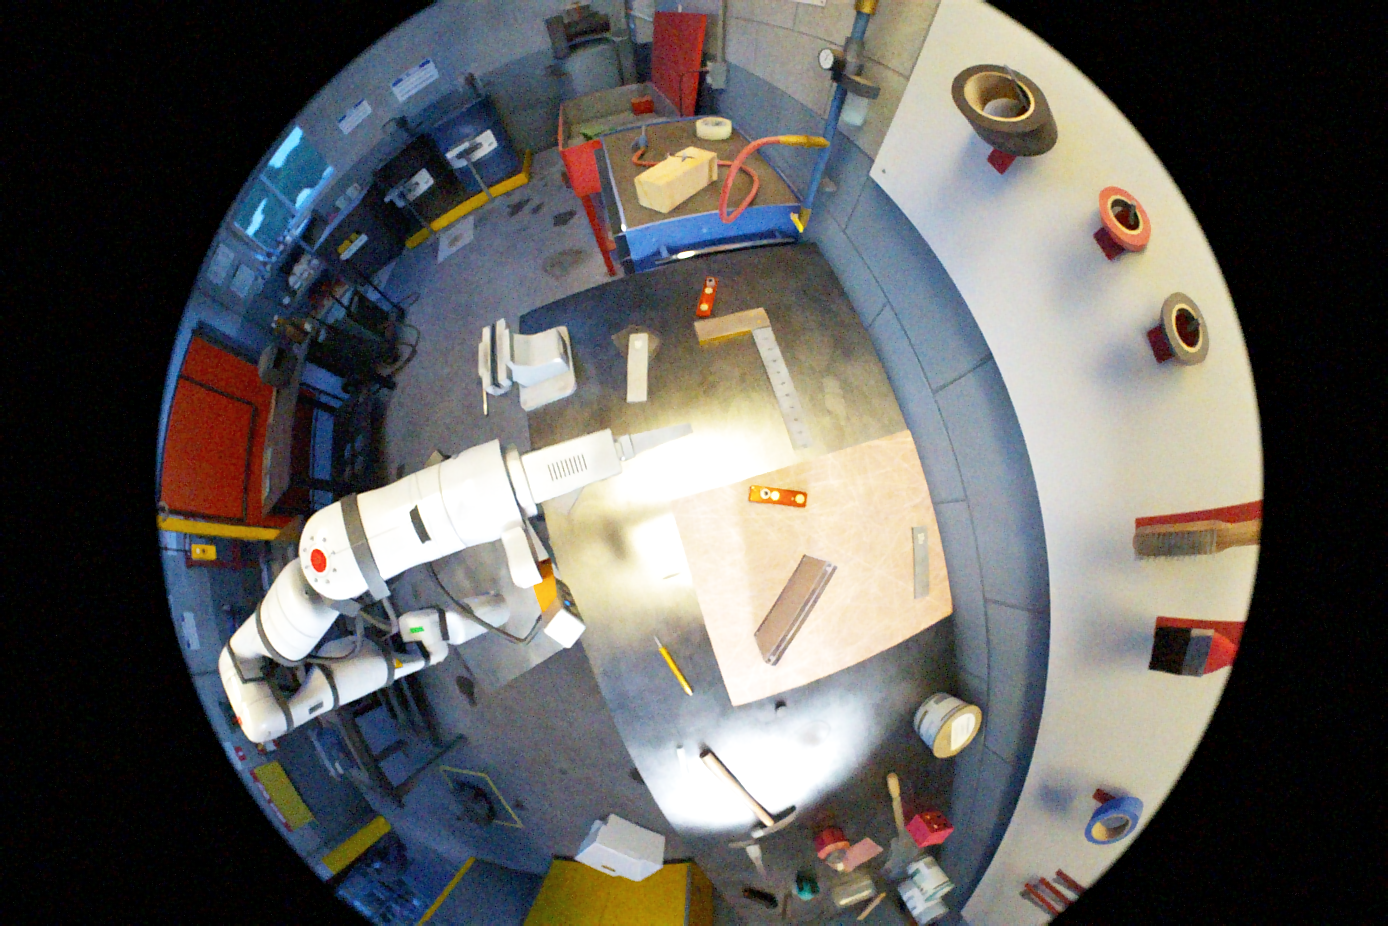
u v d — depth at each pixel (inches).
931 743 17.75
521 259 65.97
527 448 60.01
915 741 21.15
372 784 20.15
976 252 10.73
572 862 44.26
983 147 5.89
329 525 4.85
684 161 21.38
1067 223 4.60
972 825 14.14
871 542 23.30
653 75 31.36
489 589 28.75
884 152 11.97
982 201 8.35
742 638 22.45
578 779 51.54
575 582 22.90
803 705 21.87
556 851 46.92
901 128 9.36
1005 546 15.83
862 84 7.72
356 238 46.83
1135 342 3.97
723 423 24.33
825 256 26.35
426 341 63.37
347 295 39.92
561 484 8.85
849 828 19.76
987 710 17.05
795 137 14.43
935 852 17.98
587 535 23.31
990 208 8.19
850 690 22.00
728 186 18.48
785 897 17.80
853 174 16.55
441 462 8.22
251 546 38.87
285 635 3.36
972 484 18.33
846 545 23.27
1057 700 9.31
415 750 49.47
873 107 10.05
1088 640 7.95
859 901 15.80
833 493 23.71
